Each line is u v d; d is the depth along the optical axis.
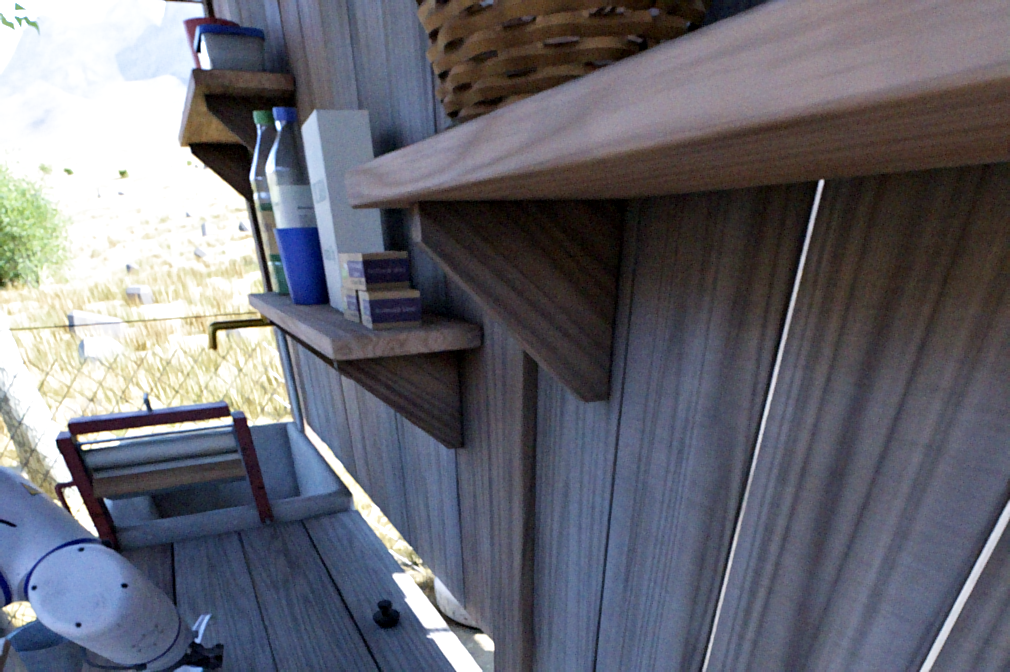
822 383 0.318
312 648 1.001
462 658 0.969
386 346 0.622
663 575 0.484
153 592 0.648
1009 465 0.252
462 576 0.958
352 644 1.008
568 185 0.273
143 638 0.652
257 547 1.337
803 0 0.120
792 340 0.327
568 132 0.194
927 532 0.290
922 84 0.107
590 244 0.415
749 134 0.141
